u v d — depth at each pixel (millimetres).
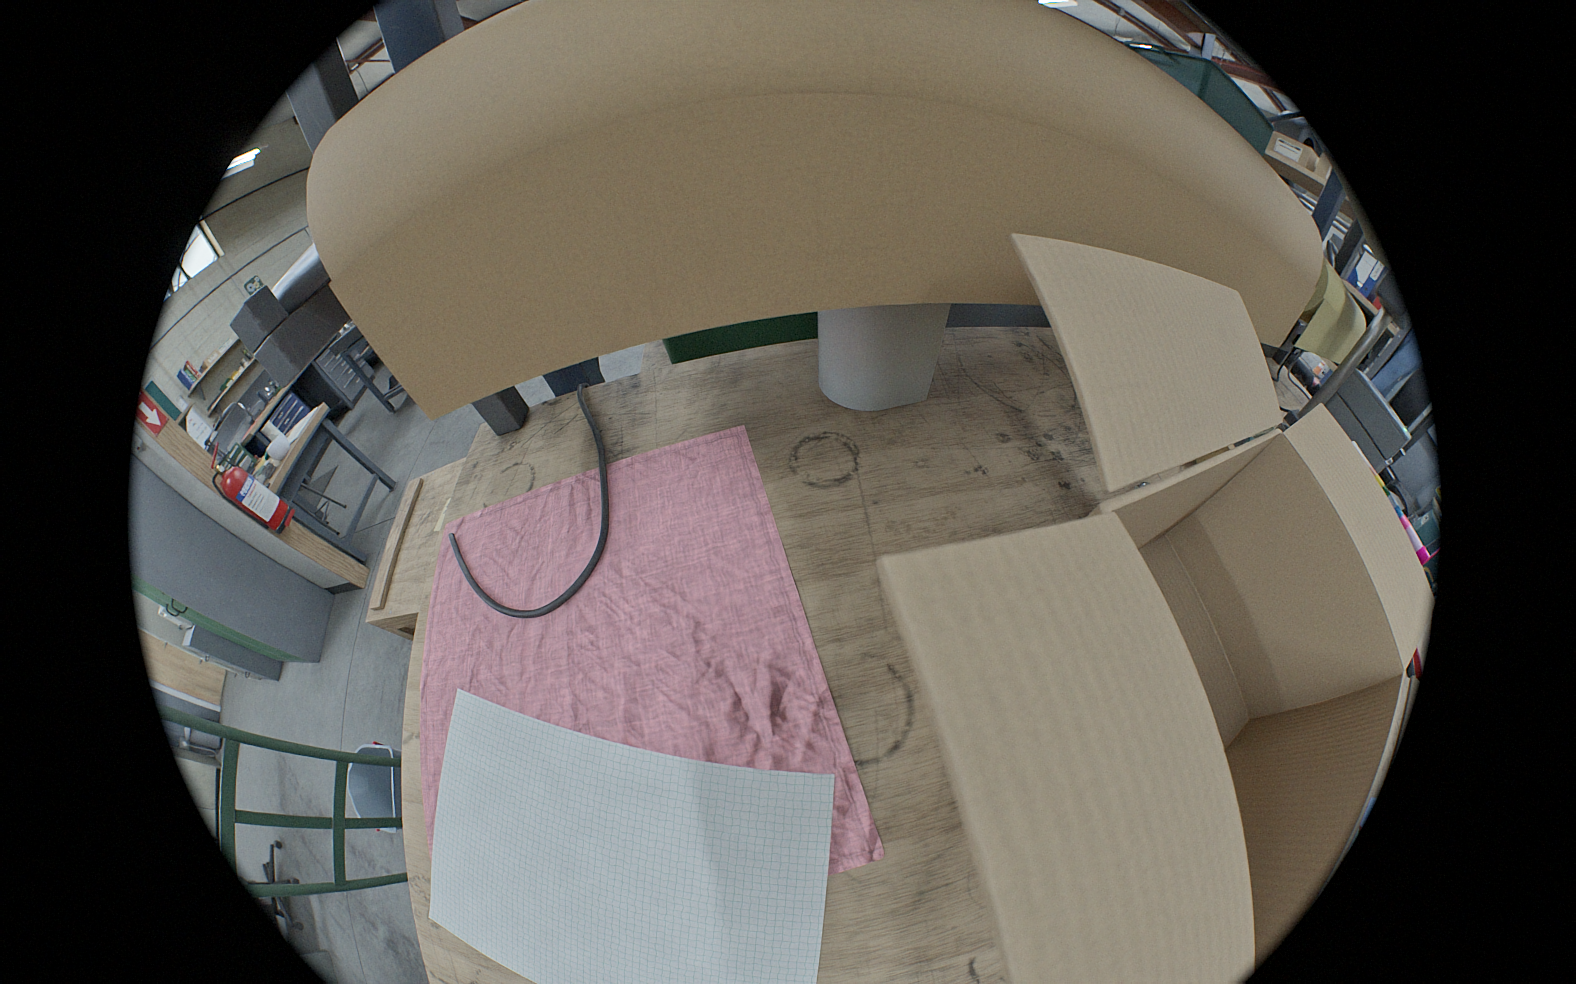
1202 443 96
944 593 63
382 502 1616
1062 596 68
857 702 204
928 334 263
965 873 139
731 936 129
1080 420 316
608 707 208
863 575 248
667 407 356
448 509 313
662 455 319
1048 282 94
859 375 293
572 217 88
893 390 308
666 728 201
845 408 335
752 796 177
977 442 305
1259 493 135
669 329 135
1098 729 51
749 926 132
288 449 874
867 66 62
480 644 232
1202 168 64
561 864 148
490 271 93
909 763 181
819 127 79
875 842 157
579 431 351
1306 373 774
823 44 56
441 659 224
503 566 269
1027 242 94
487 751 186
